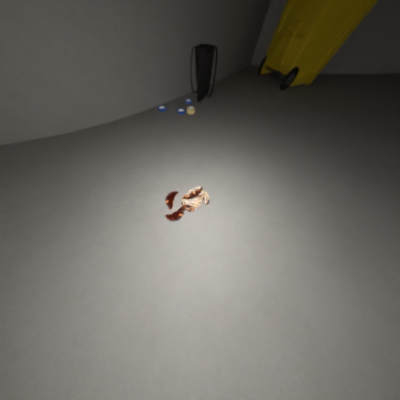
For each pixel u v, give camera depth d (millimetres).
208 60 1268
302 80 1712
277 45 1714
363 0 1356
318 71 1693
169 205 641
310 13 1416
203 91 1478
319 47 1508
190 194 640
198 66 1286
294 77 1640
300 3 1500
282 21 1655
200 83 1387
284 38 1619
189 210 658
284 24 1648
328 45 1526
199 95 1476
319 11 1341
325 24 1379
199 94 1469
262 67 2003
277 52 1700
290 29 1563
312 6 1405
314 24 1368
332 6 1308
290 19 1586
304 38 1439
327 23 1380
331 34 1460
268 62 1881
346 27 1453
